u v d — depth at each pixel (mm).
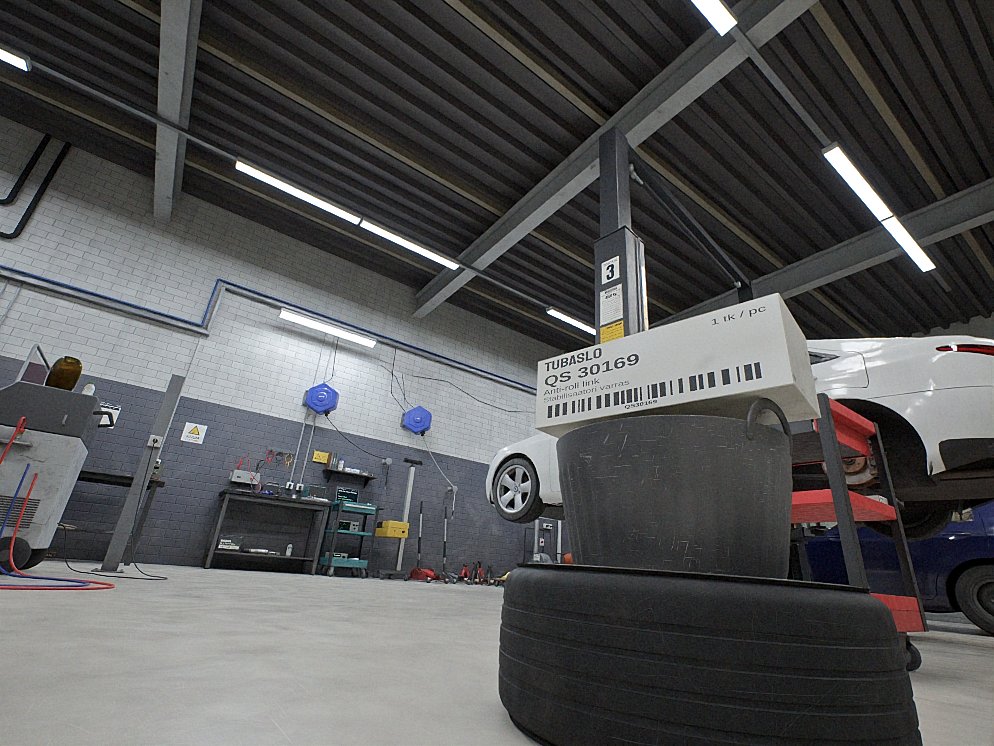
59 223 5908
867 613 597
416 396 8225
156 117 4993
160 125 5127
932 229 5882
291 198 6831
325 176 6368
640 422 771
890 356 2897
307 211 6932
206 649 1084
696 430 742
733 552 701
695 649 553
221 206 7077
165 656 984
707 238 5441
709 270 7786
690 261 7552
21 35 4916
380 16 4517
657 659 563
